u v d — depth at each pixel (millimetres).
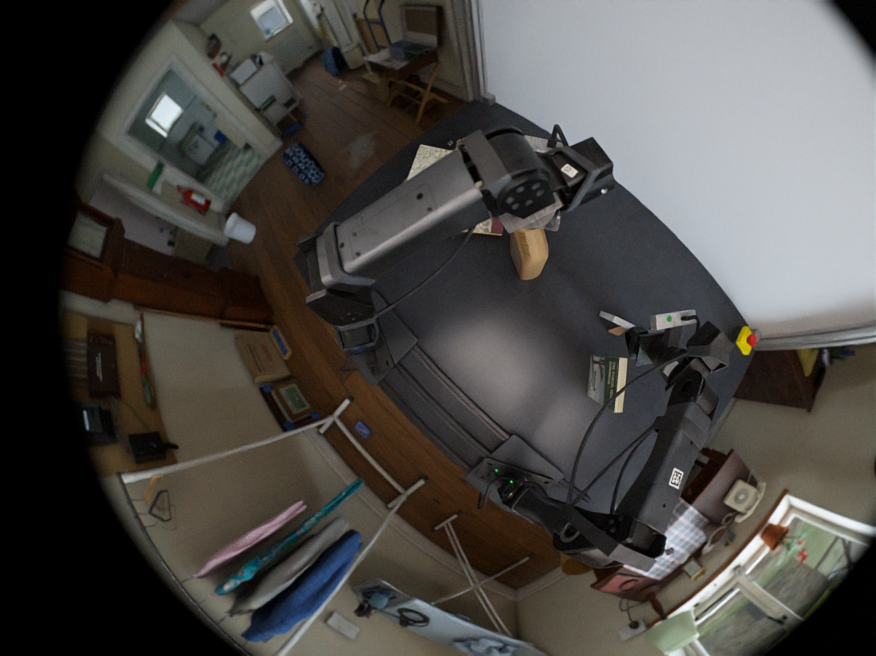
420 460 1394
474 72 665
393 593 484
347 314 276
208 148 2068
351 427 1432
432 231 207
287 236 1714
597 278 664
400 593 487
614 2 238
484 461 548
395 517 1259
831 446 324
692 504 632
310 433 1319
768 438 787
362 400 1470
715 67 225
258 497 599
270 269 1663
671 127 425
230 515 369
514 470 536
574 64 458
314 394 1473
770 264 424
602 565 178
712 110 308
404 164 747
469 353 634
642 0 198
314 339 1548
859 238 136
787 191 274
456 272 673
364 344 495
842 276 213
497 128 187
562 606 776
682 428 235
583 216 698
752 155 302
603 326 640
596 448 580
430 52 1314
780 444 673
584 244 682
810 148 166
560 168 241
